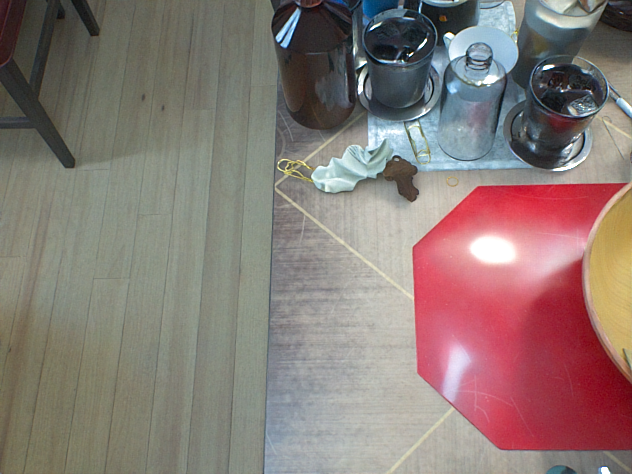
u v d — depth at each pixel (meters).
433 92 0.990
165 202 1.833
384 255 0.902
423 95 0.996
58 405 1.621
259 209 1.808
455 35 0.953
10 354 1.680
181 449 1.563
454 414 0.812
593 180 0.930
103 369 1.652
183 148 1.900
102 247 1.787
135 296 1.725
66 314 1.716
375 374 0.837
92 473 1.553
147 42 2.064
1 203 1.860
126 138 1.925
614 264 0.828
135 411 1.605
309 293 0.885
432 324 0.857
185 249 1.772
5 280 1.764
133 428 1.589
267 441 0.811
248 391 1.610
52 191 1.866
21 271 1.772
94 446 1.577
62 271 1.765
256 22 2.073
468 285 0.875
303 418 0.820
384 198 0.936
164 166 1.880
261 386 1.613
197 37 2.062
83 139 1.931
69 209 1.840
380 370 0.839
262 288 1.715
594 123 0.967
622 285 0.828
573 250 0.887
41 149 1.925
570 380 0.818
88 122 1.955
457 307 0.864
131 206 1.833
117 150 1.910
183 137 1.915
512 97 0.988
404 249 0.903
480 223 0.910
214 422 1.585
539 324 0.849
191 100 1.967
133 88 1.996
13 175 1.895
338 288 0.886
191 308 1.704
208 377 1.629
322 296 0.883
